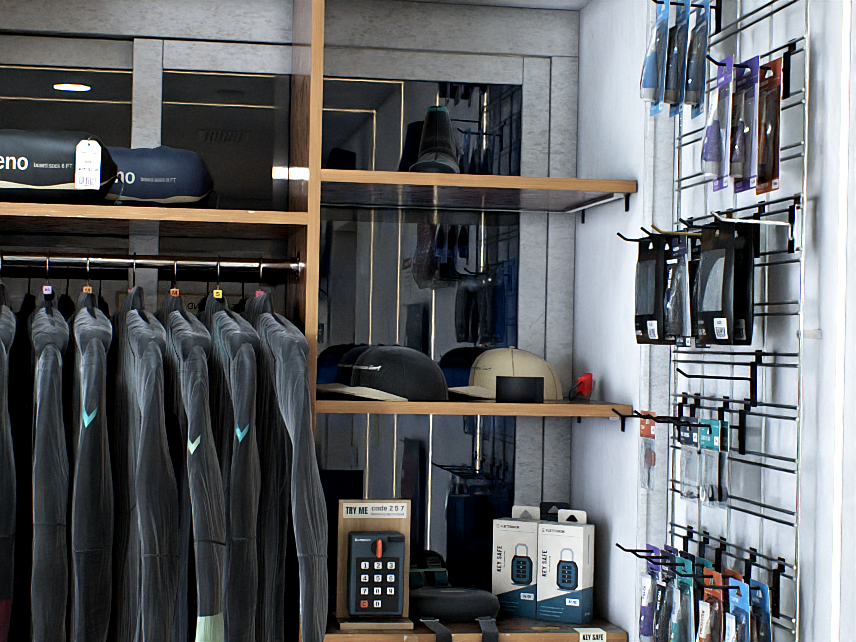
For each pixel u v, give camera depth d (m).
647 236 2.900
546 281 3.581
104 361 2.895
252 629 2.941
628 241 3.181
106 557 2.894
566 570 3.212
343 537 3.144
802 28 2.487
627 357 3.171
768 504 2.581
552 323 3.576
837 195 2.345
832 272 2.356
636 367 3.110
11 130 2.999
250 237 3.434
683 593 2.686
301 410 2.879
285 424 2.990
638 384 3.095
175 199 3.214
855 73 2.294
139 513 2.789
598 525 3.349
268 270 3.175
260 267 3.159
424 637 3.056
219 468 2.911
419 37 3.534
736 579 2.532
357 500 3.149
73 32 3.425
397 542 3.101
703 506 2.885
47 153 2.976
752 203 2.680
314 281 3.028
